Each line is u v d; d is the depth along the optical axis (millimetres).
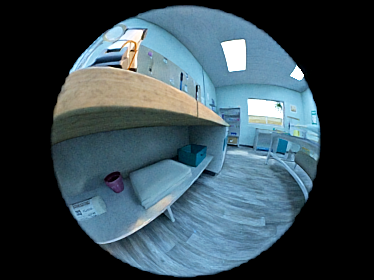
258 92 1561
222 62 1130
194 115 106
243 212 360
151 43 332
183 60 842
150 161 684
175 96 69
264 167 925
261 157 1350
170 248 150
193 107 101
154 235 239
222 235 221
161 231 288
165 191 368
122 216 160
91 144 239
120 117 51
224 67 1310
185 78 939
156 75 556
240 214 353
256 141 1871
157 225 337
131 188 372
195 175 577
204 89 1616
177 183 446
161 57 509
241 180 813
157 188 333
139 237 180
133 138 523
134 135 527
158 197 319
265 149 1672
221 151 905
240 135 2477
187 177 520
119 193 295
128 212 197
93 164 245
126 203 246
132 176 400
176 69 748
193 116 105
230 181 852
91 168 227
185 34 433
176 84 815
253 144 2159
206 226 335
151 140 676
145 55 364
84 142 190
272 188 428
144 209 247
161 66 560
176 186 426
